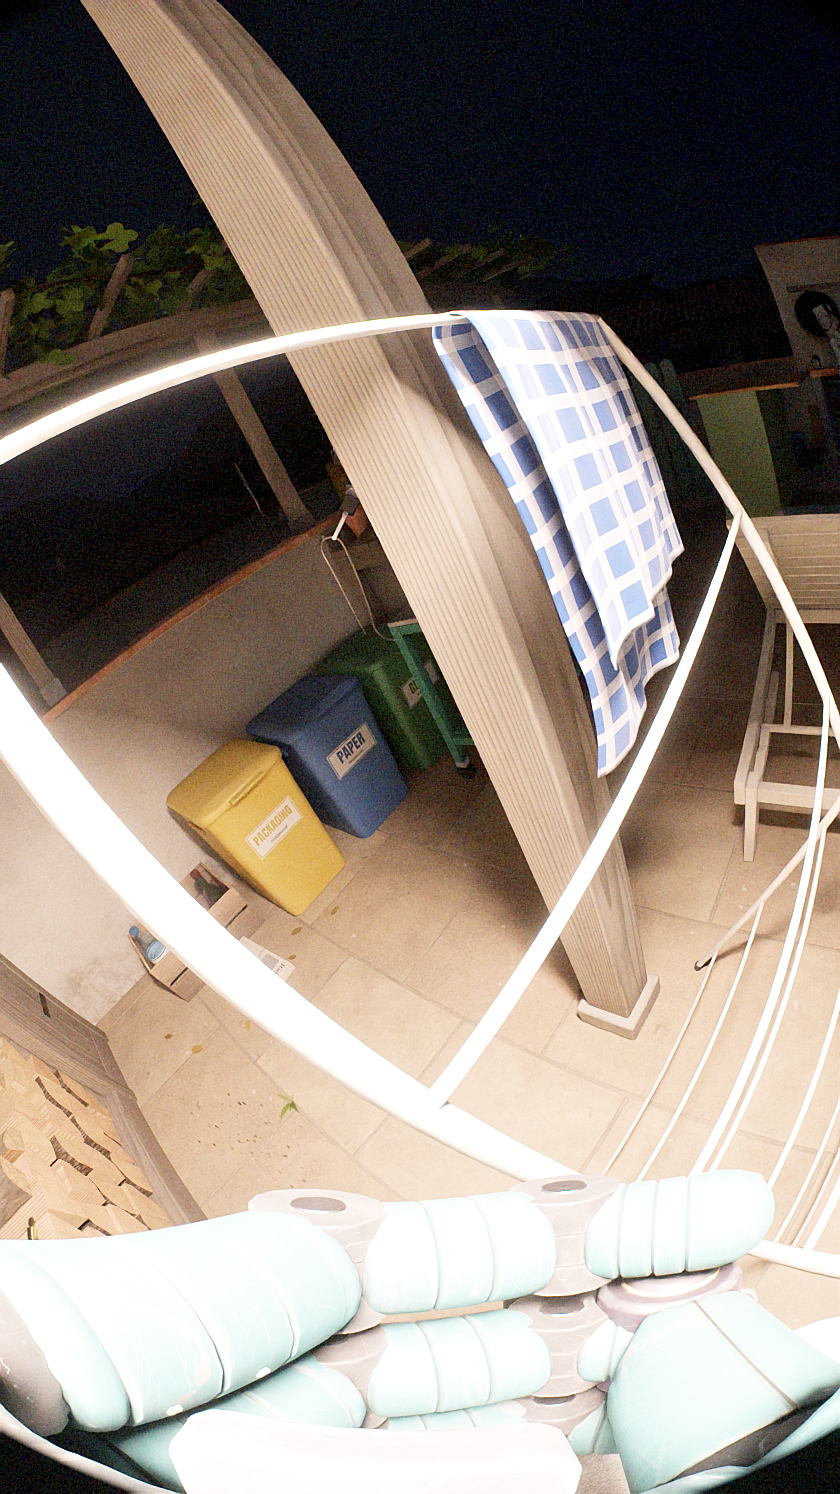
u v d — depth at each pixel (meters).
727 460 2.441
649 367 2.837
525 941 1.229
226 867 1.940
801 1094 0.598
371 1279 0.053
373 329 0.185
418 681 1.679
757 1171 0.522
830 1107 0.539
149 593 4.537
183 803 1.497
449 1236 0.062
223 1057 1.236
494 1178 0.742
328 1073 0.116
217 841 1.456
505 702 0.505
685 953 0.995
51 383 1.316
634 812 1.418
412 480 0.393
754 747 1.054
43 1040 0.990
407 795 1.966
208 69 0.135
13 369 1.217
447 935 1.349
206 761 1.683
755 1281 0.328
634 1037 0.874
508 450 0.280
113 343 1.374
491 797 1.758
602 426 0.315
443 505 0.392
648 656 0.461
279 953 1.533
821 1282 0.244
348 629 2.298
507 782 0.593
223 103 0.171
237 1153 0.945
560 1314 0.053
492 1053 1.002
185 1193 0.831
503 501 0.437
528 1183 0.085
